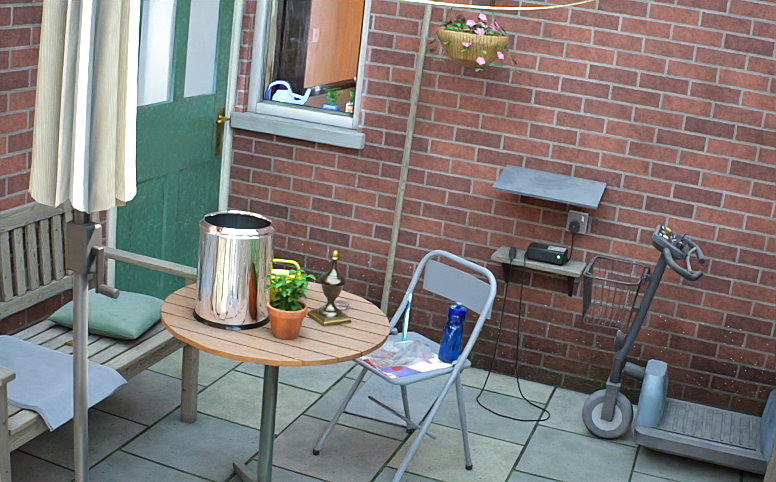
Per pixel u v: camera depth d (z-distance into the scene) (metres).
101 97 2.134
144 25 3.996
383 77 4.543
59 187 2.127
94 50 2.126
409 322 4.767
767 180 4.053
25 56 3.299
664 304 4.324
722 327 4.254
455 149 4.501
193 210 4.698
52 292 3.578
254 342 2.839
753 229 4.118
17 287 3.392
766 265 4.130
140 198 4.227
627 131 4.217
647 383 3.871
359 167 4.681
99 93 2.136
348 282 4.832
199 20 4.407
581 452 3.950
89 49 2.085
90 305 3.481
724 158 4.097
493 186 4.232
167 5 4.128
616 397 3.998
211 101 4.638
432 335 4.741
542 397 4.447
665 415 3.961
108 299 3.550
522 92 4.338
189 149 4.532
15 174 3.378
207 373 4.291
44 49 2.095
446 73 4.437
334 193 4.754
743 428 3.903
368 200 4.702
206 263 2.884
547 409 4.325
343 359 2.819
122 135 2.174
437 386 4.419
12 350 3.213
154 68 4.138
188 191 4.617
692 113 4.104
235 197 4.944
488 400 4.356
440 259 4.643
